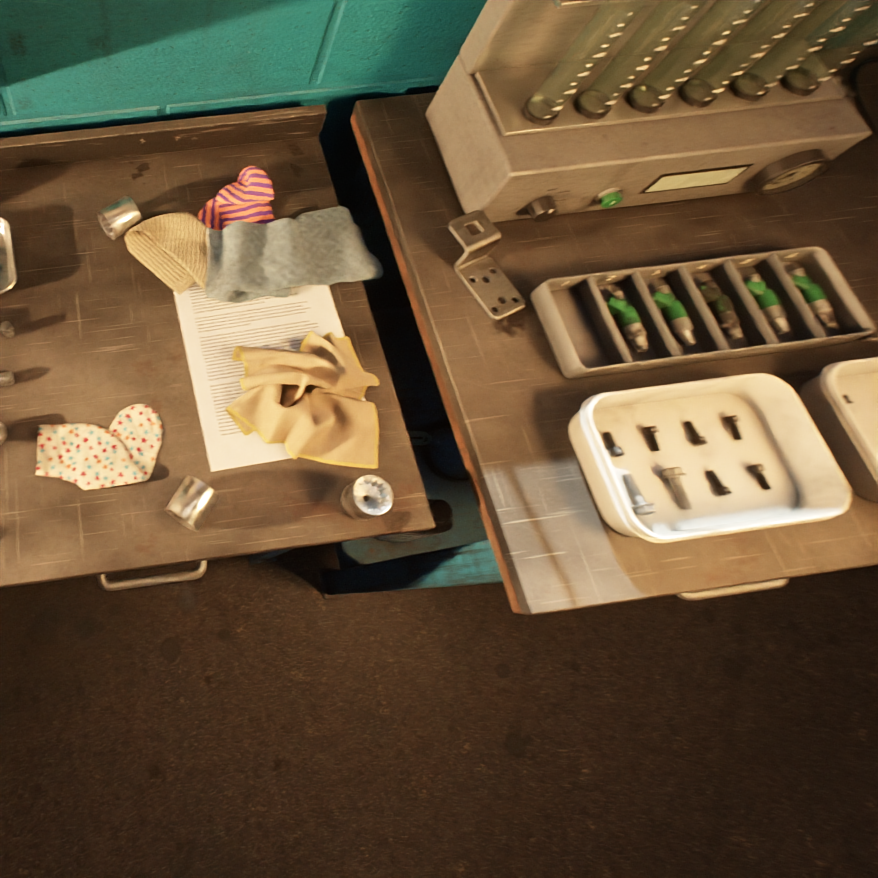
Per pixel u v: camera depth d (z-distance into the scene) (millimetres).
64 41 793
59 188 915
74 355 809
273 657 1424
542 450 705
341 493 736
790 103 757
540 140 740
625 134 743
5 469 750
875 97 908
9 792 1323
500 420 719
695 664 1413
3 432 741
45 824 1300
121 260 865
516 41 741
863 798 1311
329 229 872
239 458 753
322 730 1366
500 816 1302
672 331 758
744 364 745
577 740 1356
